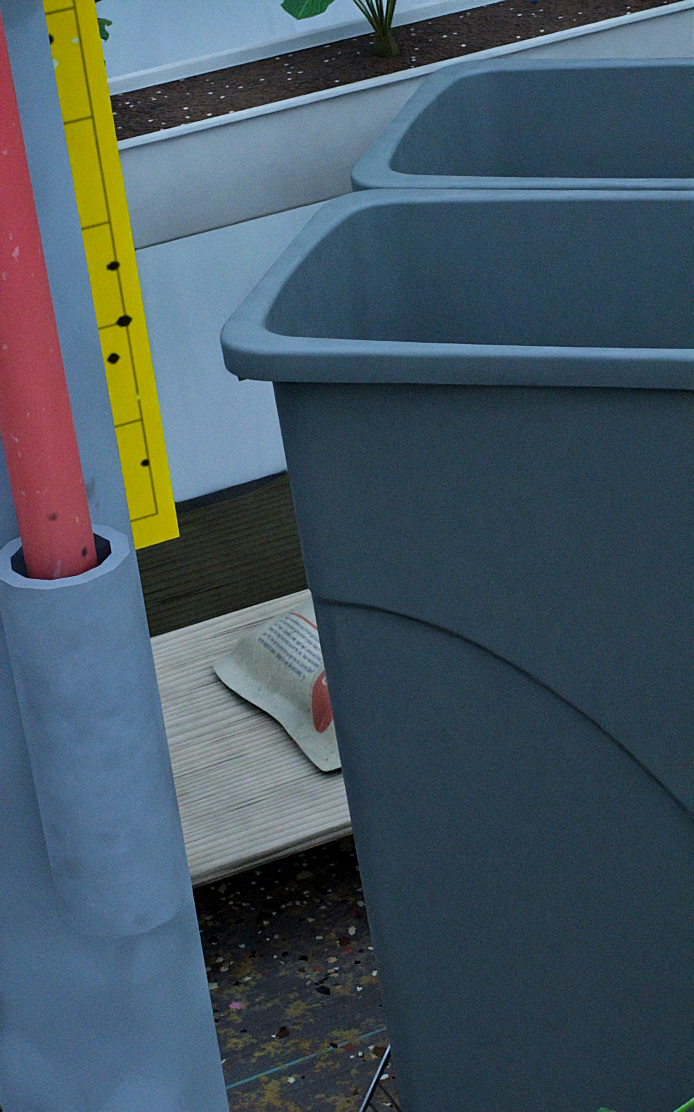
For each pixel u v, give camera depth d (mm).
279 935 2640
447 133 2119
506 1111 1967
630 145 2138
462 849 1864
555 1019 1910
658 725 1757
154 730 496
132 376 579
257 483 3108
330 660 1831
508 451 1691
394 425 1710
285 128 2242
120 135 2226
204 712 2737
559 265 1892
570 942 1873
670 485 1669
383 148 1996
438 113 2100
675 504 1675
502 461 1696
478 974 1914
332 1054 2468
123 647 483
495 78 2138
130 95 2323
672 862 1814
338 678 1833
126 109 2282
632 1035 1896
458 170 2143
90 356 496
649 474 1670
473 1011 1932
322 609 1812
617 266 1881
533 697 1784
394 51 2329
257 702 2725
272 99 2265
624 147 2140
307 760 2635
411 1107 2001
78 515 476
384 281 1924
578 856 1835
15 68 463
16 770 516
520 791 1824
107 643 480
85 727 486
